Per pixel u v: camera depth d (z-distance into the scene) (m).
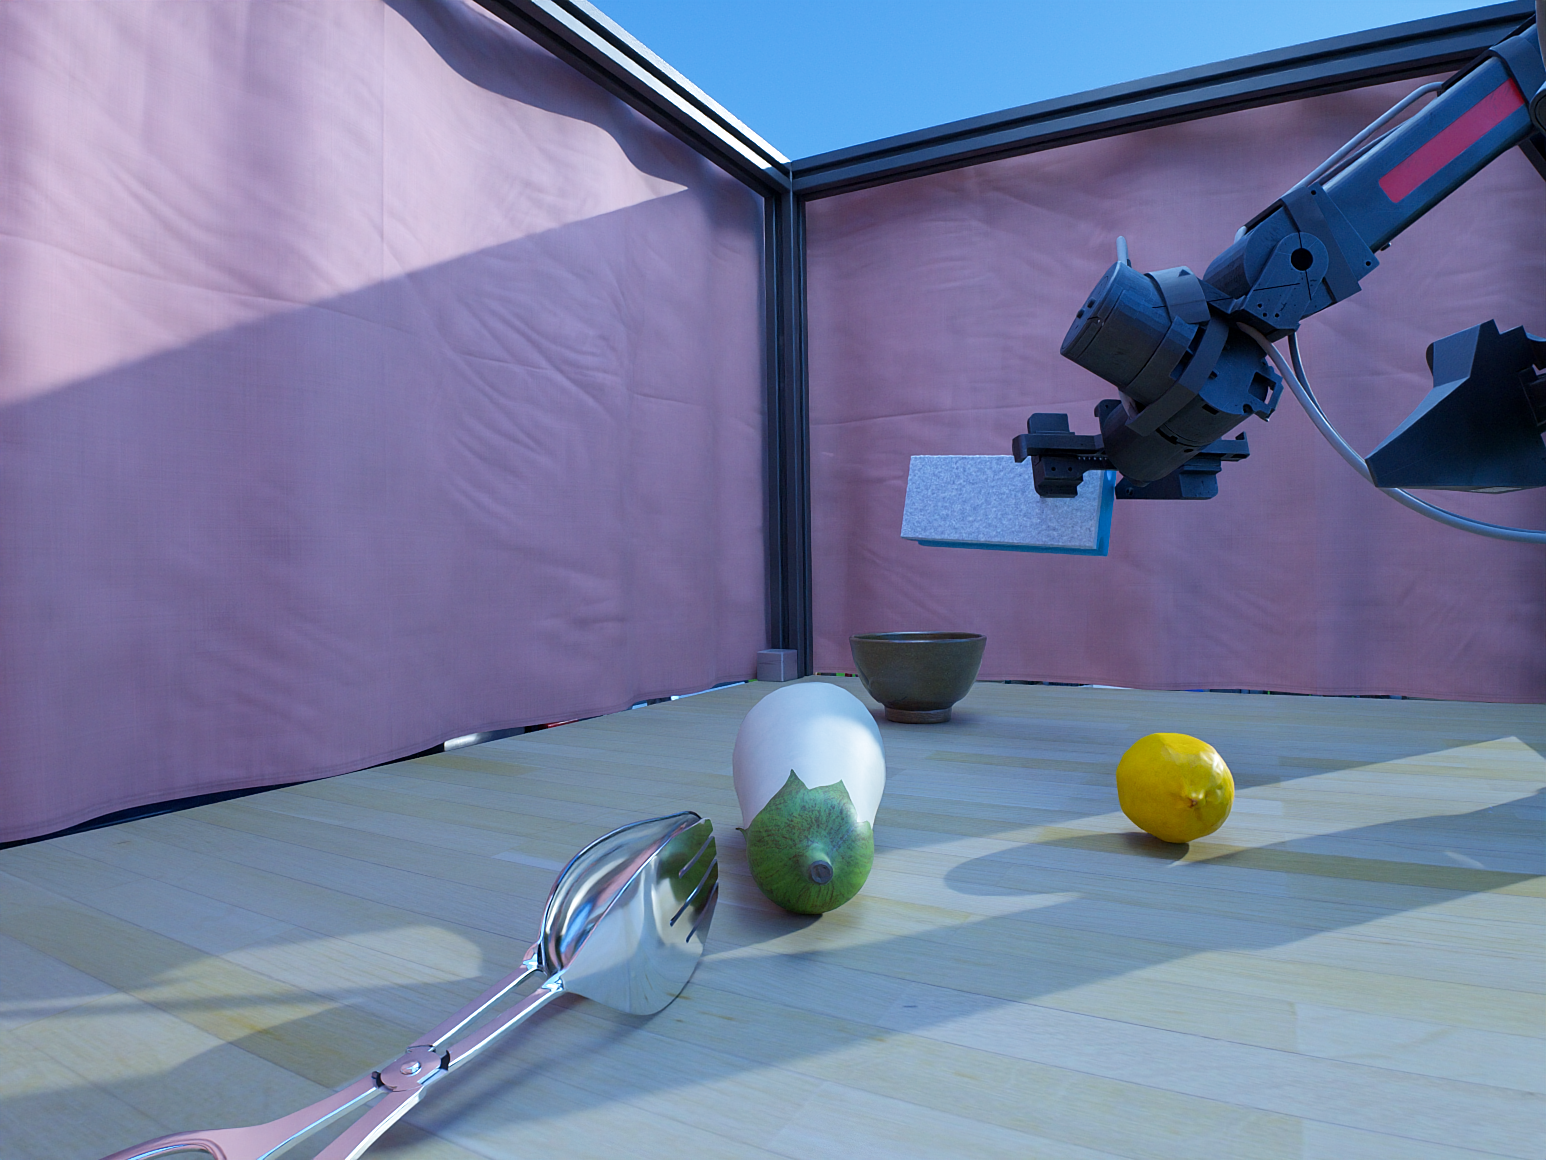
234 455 0.583
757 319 1.166
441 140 0.737
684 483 1.017
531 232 0.824
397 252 0.684
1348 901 0.358
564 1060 0.255
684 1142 0.216
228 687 0.580
